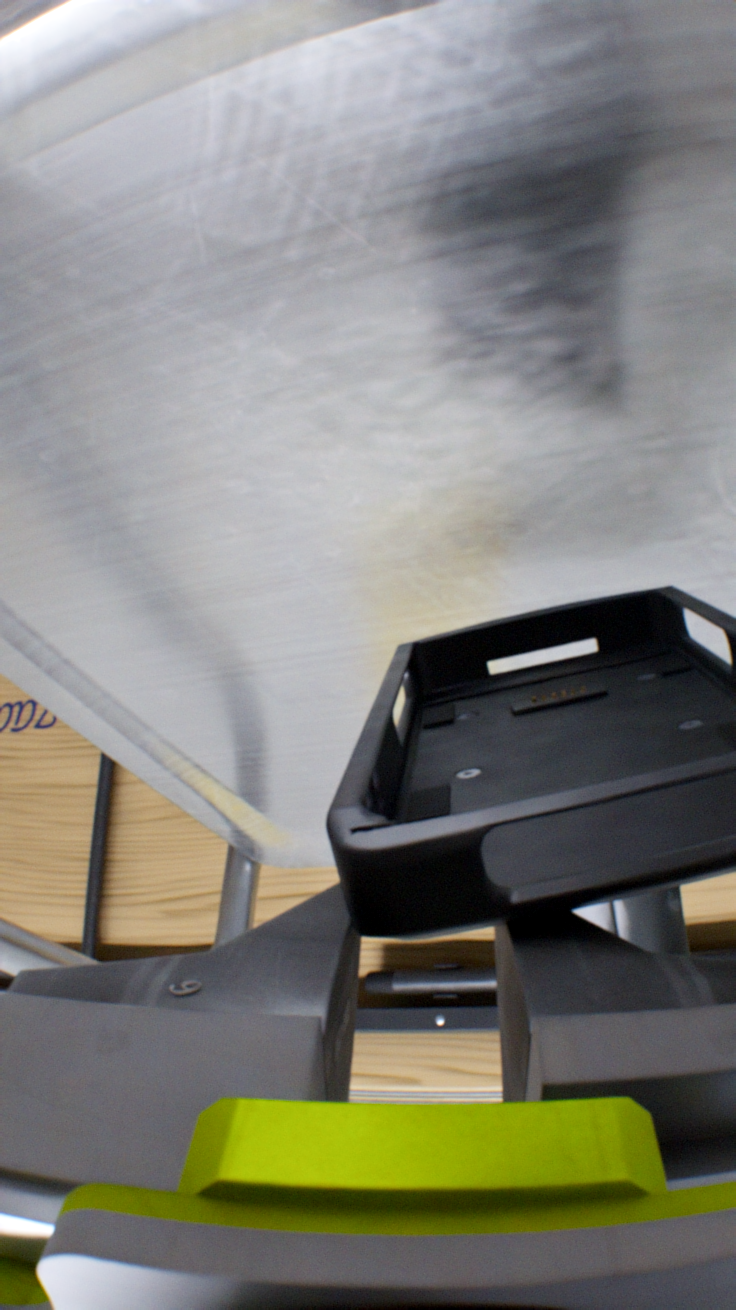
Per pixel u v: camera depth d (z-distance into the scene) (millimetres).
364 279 249
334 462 313
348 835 131
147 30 178
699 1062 85
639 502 318
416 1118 65
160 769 521
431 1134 63
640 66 184
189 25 178
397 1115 66
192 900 1097
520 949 118
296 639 408
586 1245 53
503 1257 53
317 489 325
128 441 309
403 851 125
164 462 318
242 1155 61
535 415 288
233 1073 87
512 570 356
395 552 352
